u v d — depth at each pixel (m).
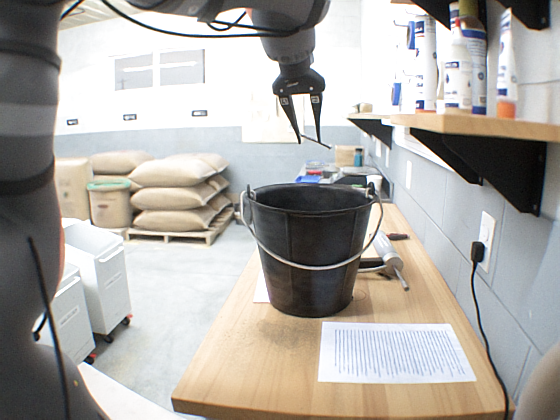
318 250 0.776
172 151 5.051
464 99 0.540
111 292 2.150
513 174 0.531
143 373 1.903
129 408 0.654
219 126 4.882
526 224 0.562
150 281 3.084
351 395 0.590
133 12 4.523
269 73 4.628
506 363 0.583
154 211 3.985
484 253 0.735
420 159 1.393
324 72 4.538
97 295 2.017
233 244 4.019
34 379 0.392
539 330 0.486
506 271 0.632
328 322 0.827
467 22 0.574
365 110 2.310
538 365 0.296
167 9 0.447
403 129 1.616
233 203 5.098
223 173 5.035
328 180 2.623
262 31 0.612
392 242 1.351
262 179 4.986
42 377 0.405
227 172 5.024
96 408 0.518
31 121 0.344
